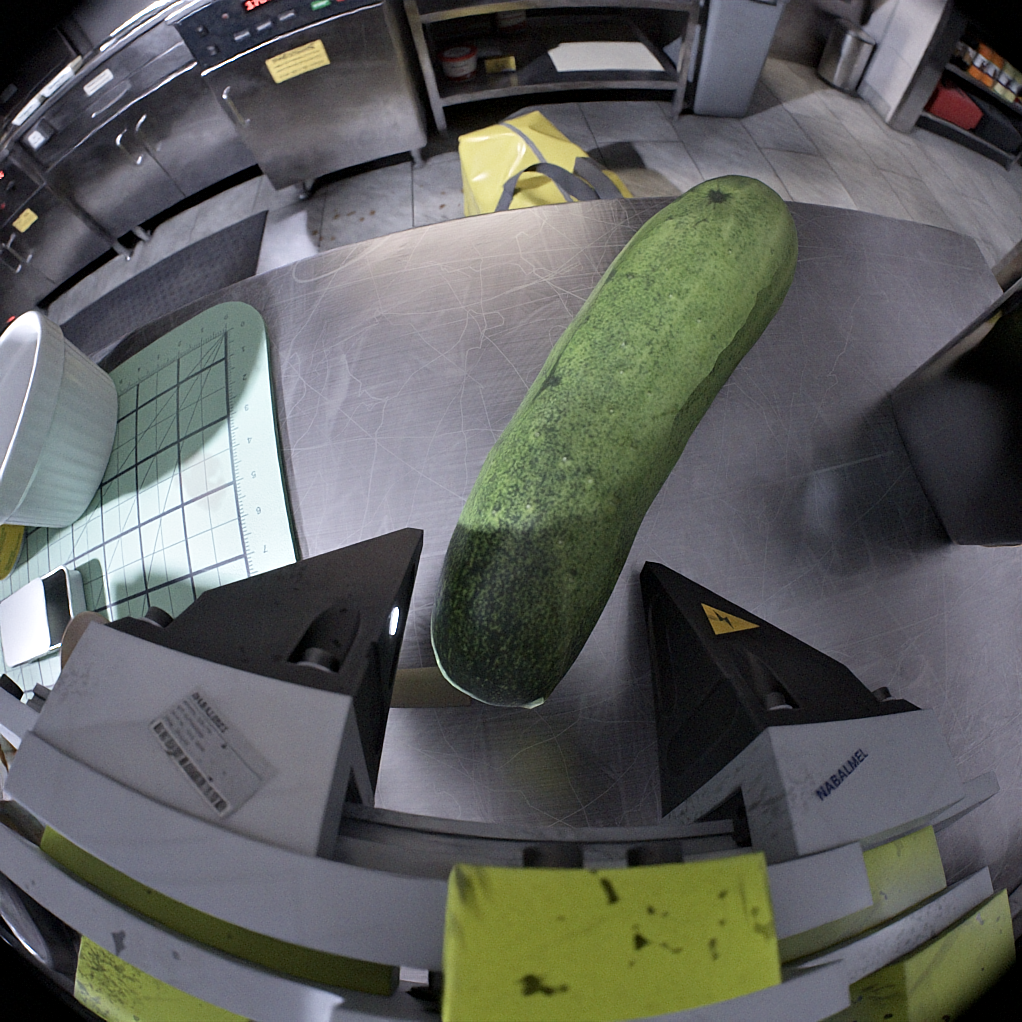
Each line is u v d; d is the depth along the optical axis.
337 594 0.079
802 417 0.138
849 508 0.132
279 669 0.056
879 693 0.069
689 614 0.094
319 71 0.793
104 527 0.148
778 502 0.134
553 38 1.192
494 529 0.100
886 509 0.131
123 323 1.293
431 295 0.156
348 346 0.154
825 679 0.073
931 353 0.139
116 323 1.299
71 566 0.147
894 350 0.140
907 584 0.125
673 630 0.097
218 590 0.070
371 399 0.150
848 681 0.073
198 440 0.150
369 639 0.068
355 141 1.072
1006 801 0.100
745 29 0.840
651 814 0.120
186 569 0.142
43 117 0.533
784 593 0.129
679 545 0.134
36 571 0.149
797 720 0.061
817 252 0.150
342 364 0.153
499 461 0.106
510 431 0.109
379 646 0.071
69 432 0.126
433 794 0.126
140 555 0.145
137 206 1.129
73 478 0.135
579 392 0.103
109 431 0.151
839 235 0.151
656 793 0.122
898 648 0.122
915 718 0.059
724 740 0.068
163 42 0.573
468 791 0.126
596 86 1.135
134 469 0.151
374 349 0.153
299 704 0.051
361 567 0.090
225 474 0.147
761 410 0.140
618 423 0.101
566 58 1.151
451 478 0.143
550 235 0.157
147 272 1.332
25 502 0.115
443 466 0.144
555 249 0.156
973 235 1.131
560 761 0.126
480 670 0.098
